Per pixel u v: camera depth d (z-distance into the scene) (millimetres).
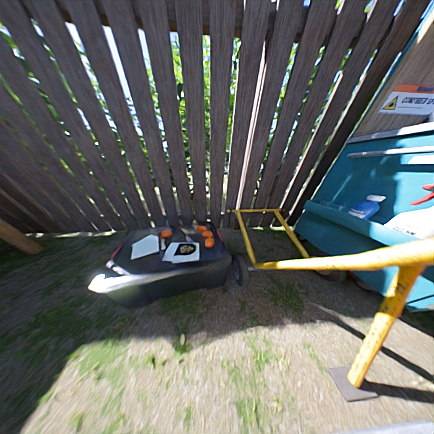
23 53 388
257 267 495
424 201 314
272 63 438
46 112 477
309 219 718
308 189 785
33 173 613
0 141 524
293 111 526
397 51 438
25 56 392
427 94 414
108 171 634
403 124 467
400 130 368
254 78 458
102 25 370
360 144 474
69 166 605
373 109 435
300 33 411
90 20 360
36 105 463
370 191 449
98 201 738
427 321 419
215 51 411
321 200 634
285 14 377
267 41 419
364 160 463
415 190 353
